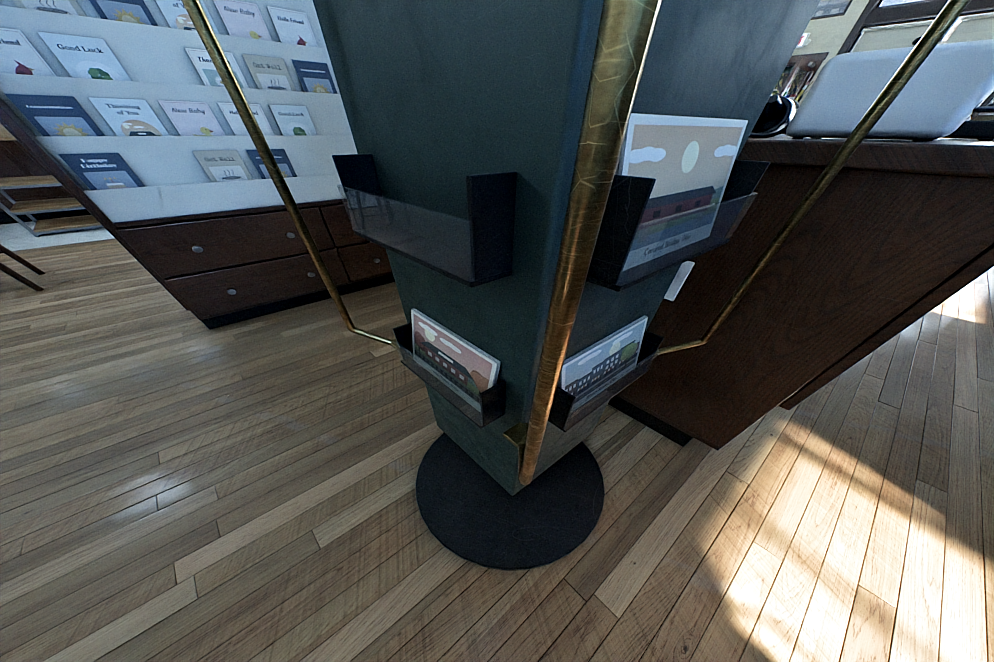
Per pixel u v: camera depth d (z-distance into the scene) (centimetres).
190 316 153.6
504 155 16.1
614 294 27.0
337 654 56.0
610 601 62.7
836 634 58.9
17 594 62.6
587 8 10.6
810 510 78.1
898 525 75.3
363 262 166.3
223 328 144.9
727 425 76.0
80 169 97.6
